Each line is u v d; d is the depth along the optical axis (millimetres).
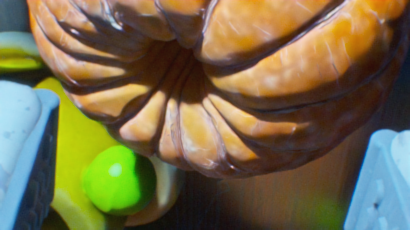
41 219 93
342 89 121
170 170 207
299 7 112
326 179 202
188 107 133
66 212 188
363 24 117
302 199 212
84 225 189
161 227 250
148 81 133
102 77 133
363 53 119
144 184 179
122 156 179
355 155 192
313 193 208
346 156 194
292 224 221
